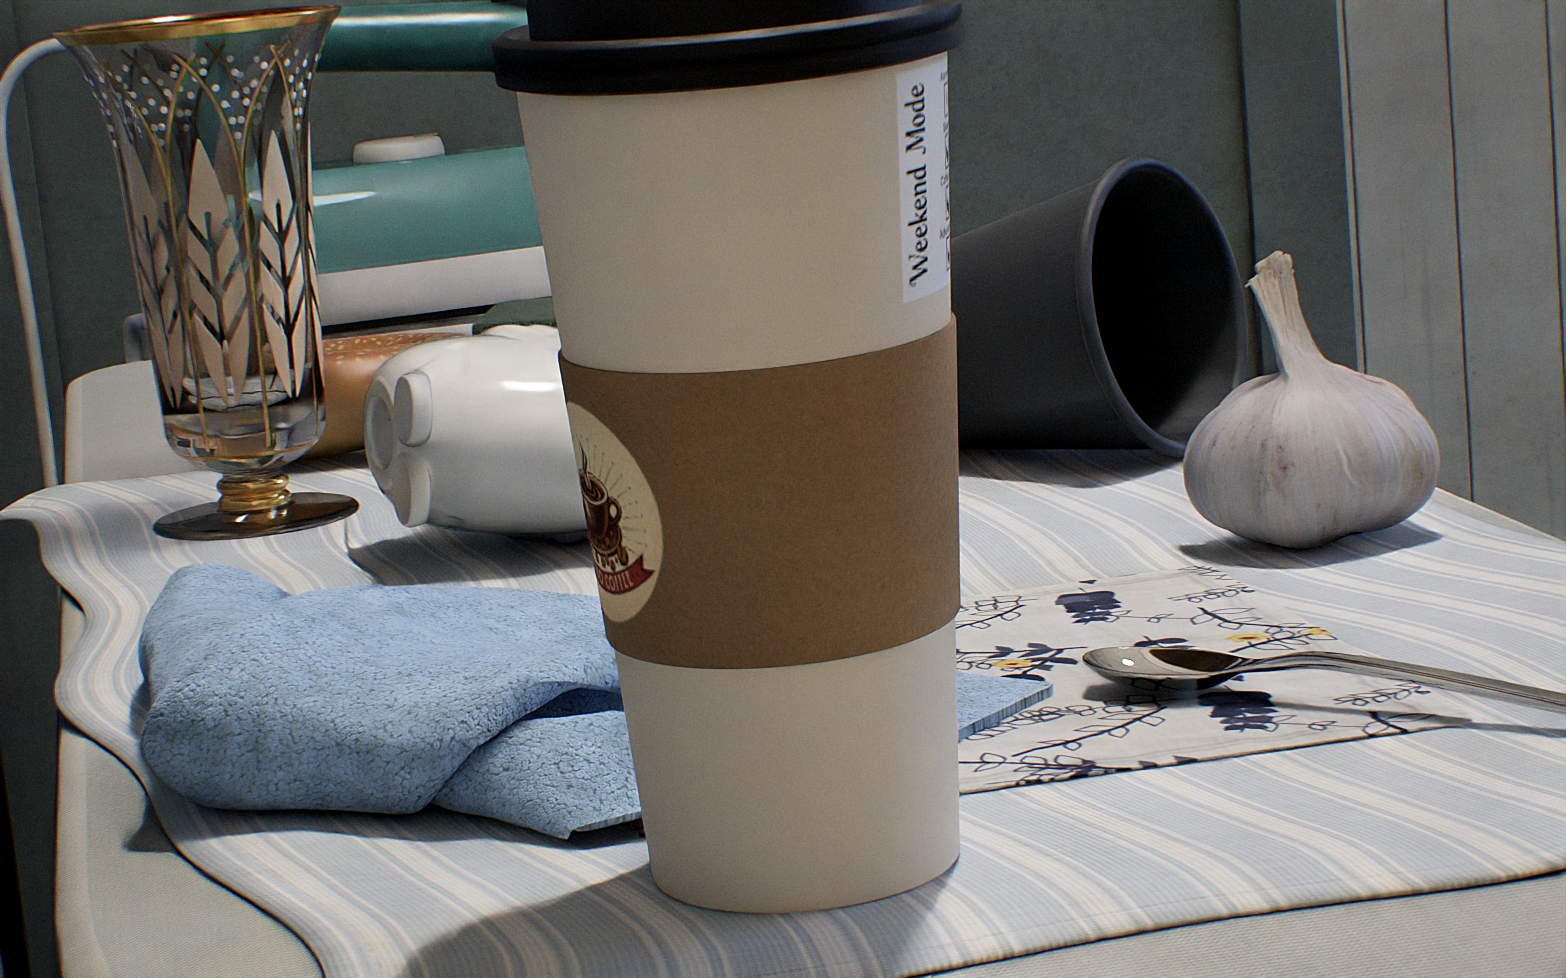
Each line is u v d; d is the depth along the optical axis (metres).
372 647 0.723
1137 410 1.058
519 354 0.955
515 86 0.599
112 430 1.278
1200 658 0.756
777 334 0.593
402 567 0.970
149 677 0.779
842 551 0.605
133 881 0.685
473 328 1.232
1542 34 3.014
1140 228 1.057
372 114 2.294
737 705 0.613
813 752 0.614
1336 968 0.571
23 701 2.304
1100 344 0.988
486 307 1.580
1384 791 0.666
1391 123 3.000
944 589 0.624
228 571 0.847
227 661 0.710
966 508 0.976
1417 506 0.882
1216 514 0.883
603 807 0.678
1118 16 2.382
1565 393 3.074
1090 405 1.004
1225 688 0.752
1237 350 1.053
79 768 0.782
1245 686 0.752
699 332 0.594
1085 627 0.820
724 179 0.585
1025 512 0.967
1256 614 0.818
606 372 0.605
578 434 0.620
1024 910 0.611
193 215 1.018
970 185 2.381
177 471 1.173
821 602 0.606
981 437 1.045
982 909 0.614
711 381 0.595
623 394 0.603
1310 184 2.420
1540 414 3.071
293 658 0.711
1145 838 0.650
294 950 0.631
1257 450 0.869
